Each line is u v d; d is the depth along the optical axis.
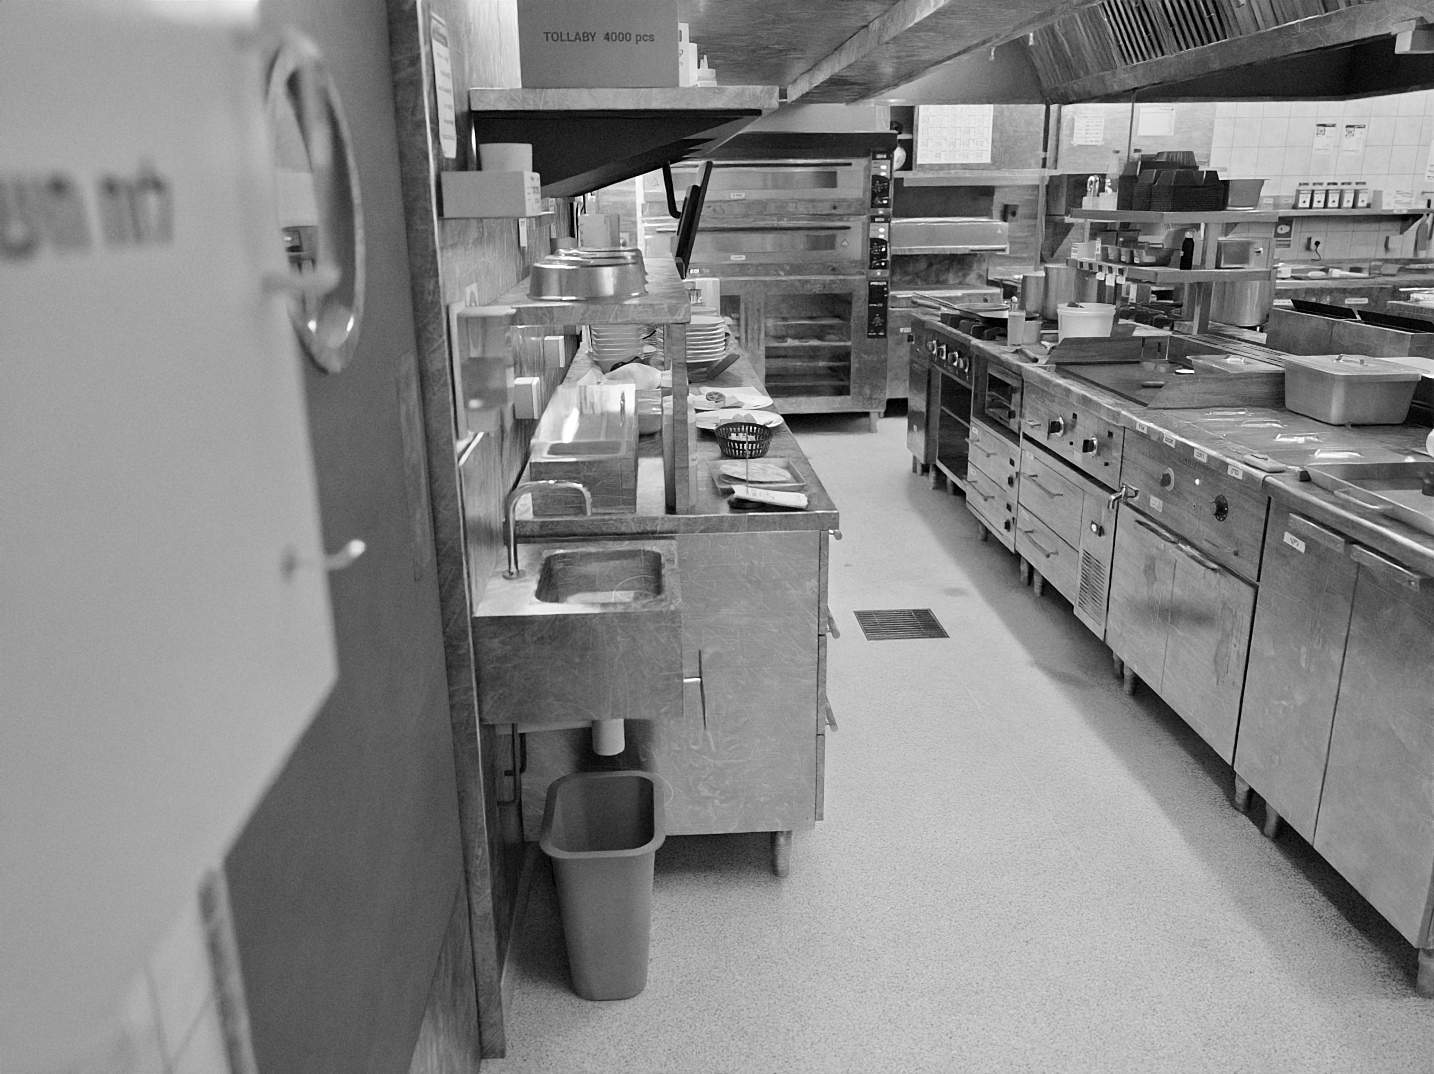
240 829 0.922
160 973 0.704
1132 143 7.997
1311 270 8.044
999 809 2.877
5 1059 0.310
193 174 0.456
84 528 0.361
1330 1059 2.041
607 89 2.042
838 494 5.877
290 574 0.551
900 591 4.450
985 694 3.532
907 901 2.510
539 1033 2.129
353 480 1.298
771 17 3.447
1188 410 3.268
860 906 2.494
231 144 0.499
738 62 4.635
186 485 0.440
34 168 0.338
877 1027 2.133
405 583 1.549
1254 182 4.109
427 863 1.639
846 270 6.987
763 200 6.848
